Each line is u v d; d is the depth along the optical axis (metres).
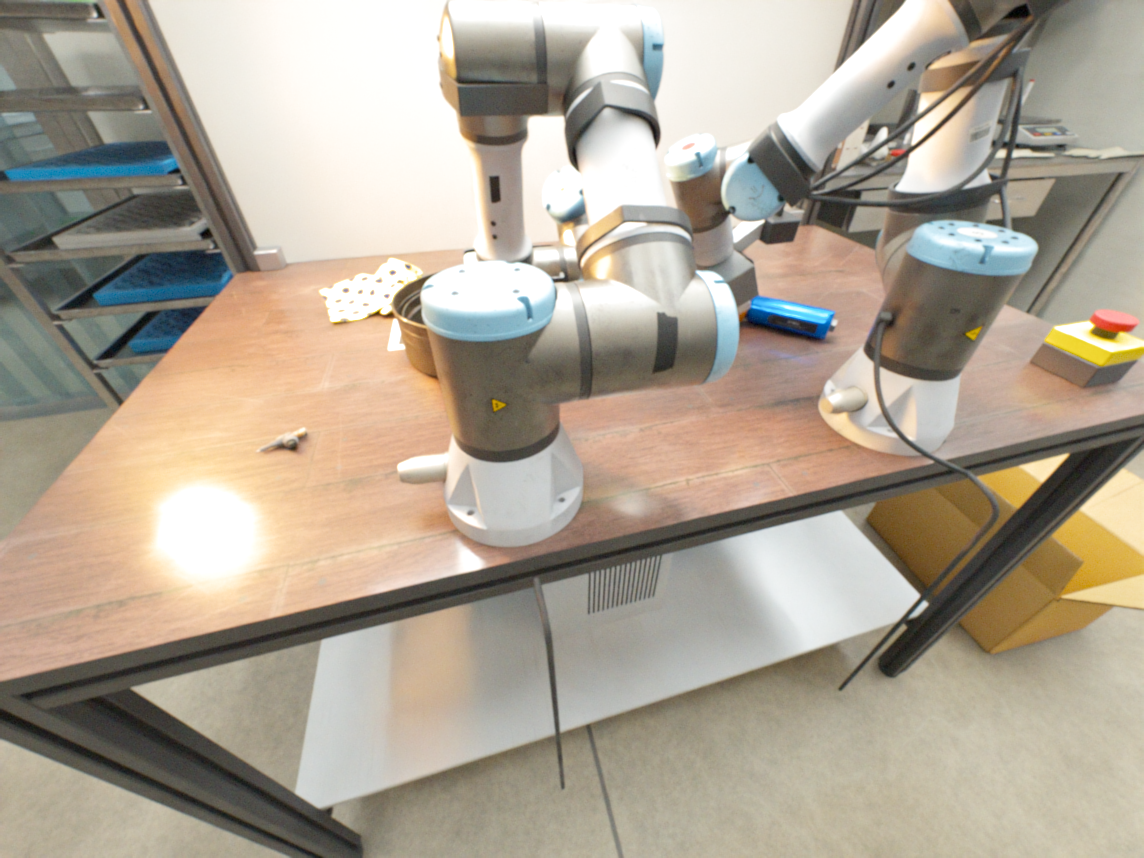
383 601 0.352
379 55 0.755
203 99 0.730
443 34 0.333
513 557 0.369
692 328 0.313
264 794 0.590
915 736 0.994
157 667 0.345
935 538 1.226
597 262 0.330
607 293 0.309
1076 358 0.567
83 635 0.317
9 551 0.371
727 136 0.987
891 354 0.439
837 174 0.390
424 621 0.954
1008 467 0.539
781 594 1.007
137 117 1.423
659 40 0.355
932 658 1.125
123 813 0.886
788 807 0.898
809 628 0.947
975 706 1.041
